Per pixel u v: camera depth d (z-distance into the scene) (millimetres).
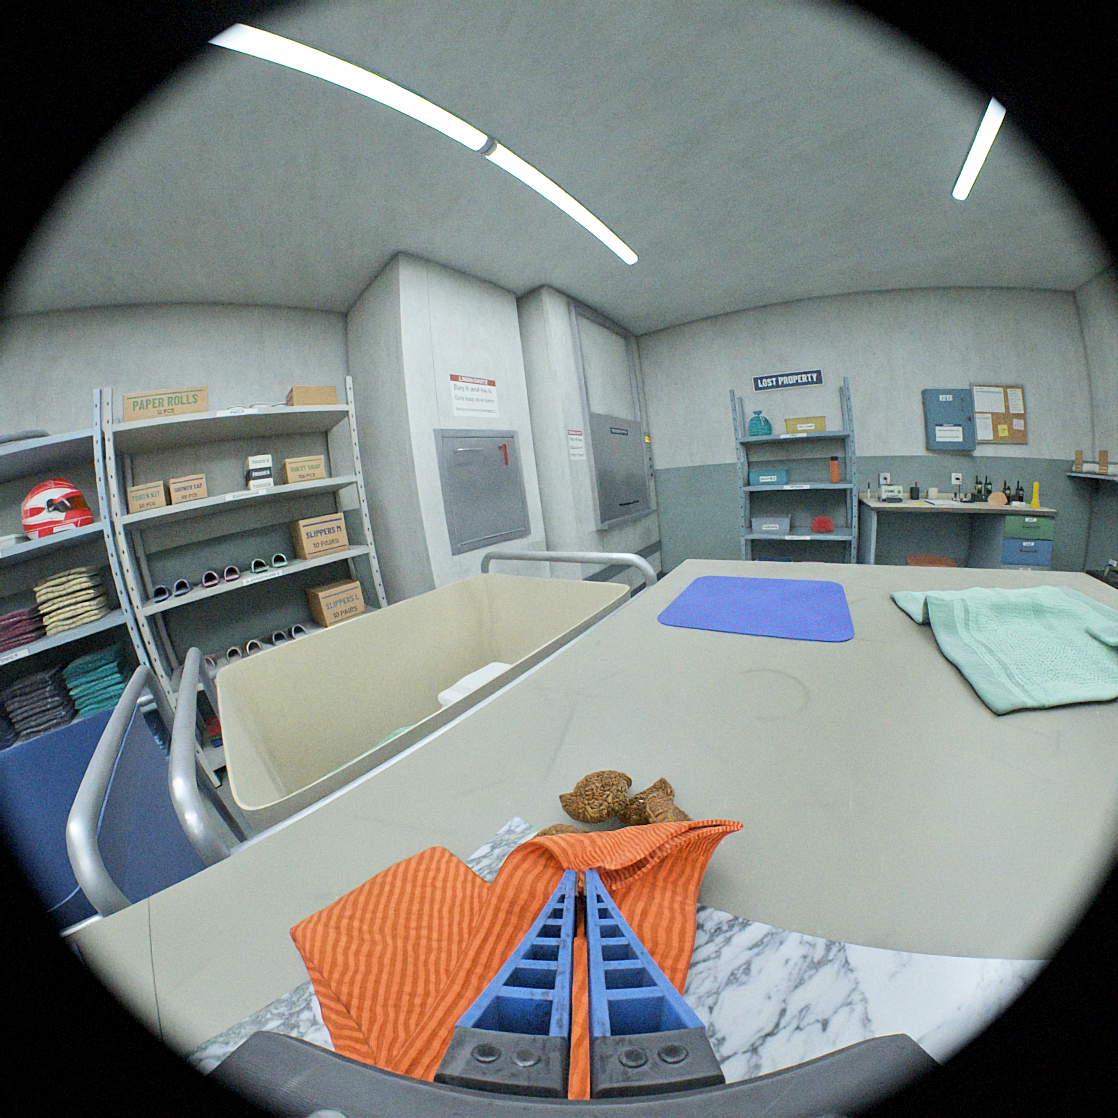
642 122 740
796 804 158
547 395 2222
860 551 2316
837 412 2252
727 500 3003
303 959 81
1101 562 905
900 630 306
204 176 461
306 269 1252
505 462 2042
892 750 167
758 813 160
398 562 1946
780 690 269
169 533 1171
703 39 355
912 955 54
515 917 105
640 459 3040
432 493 1711
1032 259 667
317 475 1567
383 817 184
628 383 2930
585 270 1870
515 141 816
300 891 120
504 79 528
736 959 85
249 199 673
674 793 181
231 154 445
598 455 2484
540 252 1629
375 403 1748
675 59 447
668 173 1019
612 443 2642
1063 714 106
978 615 249
